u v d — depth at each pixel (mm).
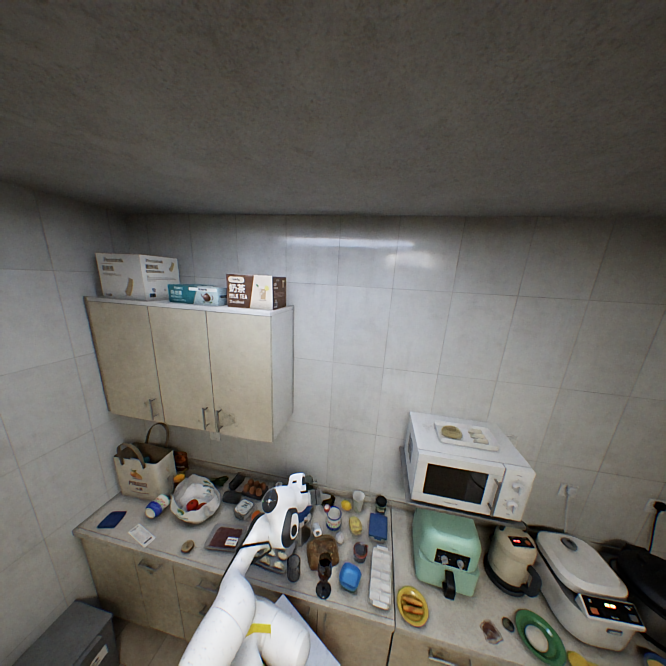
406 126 503
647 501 1282
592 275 1090
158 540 1330
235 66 380
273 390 1222
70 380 1284
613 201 848
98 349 1349
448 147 571
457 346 1279
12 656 1169
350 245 1257
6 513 1100
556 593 1094
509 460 1029
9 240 1028
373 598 1133
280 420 1363
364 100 436
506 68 357
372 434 1509
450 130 508
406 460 1332
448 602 1137
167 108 487
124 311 1250
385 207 1059
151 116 516
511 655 983
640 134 488
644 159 576
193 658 506
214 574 1201
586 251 1072
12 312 1057
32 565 1208
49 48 366
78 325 1295
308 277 1342
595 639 996
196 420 1340
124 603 1488
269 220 1306
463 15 290
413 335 1309
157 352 1274
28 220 1076
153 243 1474
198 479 1558
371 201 989
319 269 1319
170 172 806
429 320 1274
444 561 1104
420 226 1174
